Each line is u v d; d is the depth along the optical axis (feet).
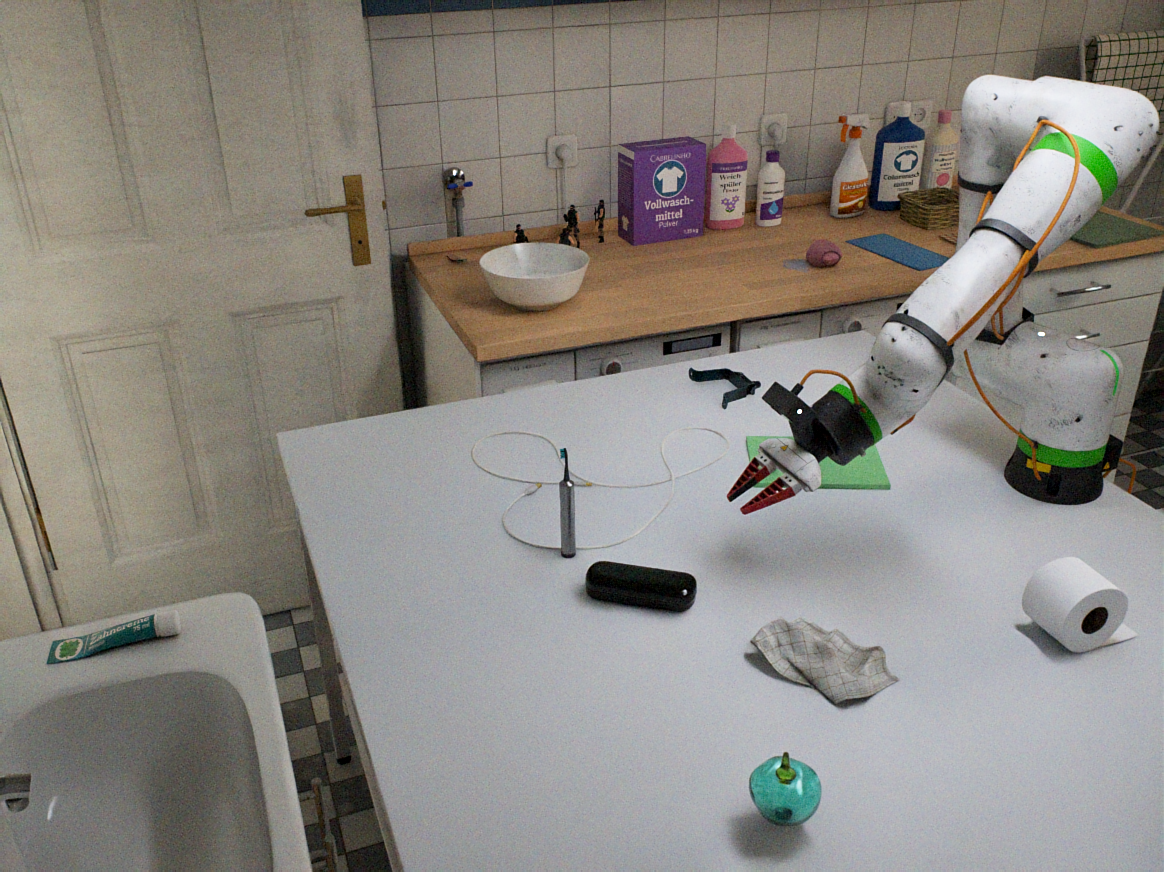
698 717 4.429
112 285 7.774
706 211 9.309
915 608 5.047
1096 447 5.714
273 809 3.894
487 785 4.120
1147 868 3.739
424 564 5.423
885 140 9.457
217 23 7.292
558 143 9.074
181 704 4.630
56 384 7.942
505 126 8.885
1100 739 4.286
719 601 5.117
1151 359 12.906
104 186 7.491
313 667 8.853
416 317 8.997
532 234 9.108
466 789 4.104
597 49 8.872
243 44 7.405
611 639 4.880
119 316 7.886
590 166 9.302
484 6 8.402
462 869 3.779
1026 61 10.406
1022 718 4.396
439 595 5.192
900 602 5.090
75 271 7.644
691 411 6.878
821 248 8.340
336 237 8.193
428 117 8.632
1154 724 4.355
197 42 7.318
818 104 9.817
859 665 4.686
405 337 9.396
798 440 5.142
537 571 5.356
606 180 9.412
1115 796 4.026
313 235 8.125
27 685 4.503
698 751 4.261
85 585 8.722
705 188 9.788
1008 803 4.004
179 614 4.914
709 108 9.455
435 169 8.837
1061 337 5.730
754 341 8.193
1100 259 8.817
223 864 4.228
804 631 4.784
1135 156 4.872
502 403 7.020
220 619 4.877
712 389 7.157
